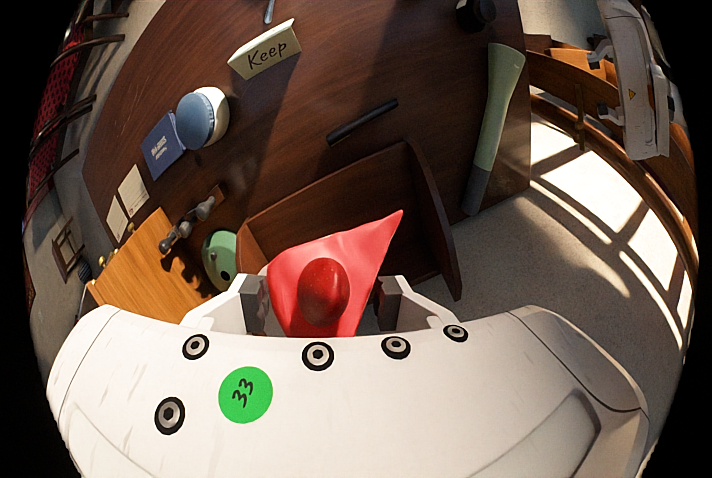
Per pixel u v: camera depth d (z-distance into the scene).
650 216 0.153
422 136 0.337
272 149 0.321
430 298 0.350
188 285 0.367
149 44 0.179
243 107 0.282
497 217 0.410
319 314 0.072
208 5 0.188
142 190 0.301
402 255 0.385
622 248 0.190
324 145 0.330
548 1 0.613
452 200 0.400
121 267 0.206
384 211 0.370
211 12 0.196
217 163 0.316
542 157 0.485
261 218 0.350
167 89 0.233
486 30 0.250
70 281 0.753
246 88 0.269
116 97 0.192
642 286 0.124
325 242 0.104
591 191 0.313
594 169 0.346
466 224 0.437
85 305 0.139
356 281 0.103
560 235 0.299
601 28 0.539
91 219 0.890
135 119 0.233
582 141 0.247
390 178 0.343
